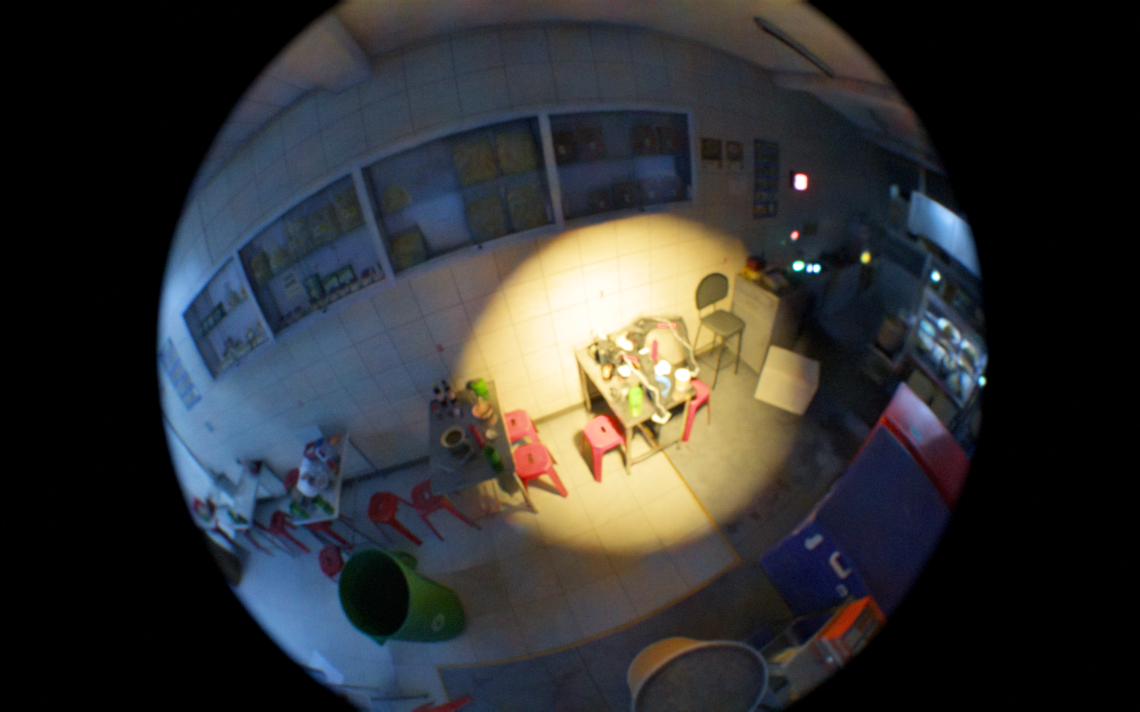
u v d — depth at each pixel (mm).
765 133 2002
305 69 412
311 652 706
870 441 993
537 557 1877
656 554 1775
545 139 1394
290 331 1326
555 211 1654
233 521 1059
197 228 620
